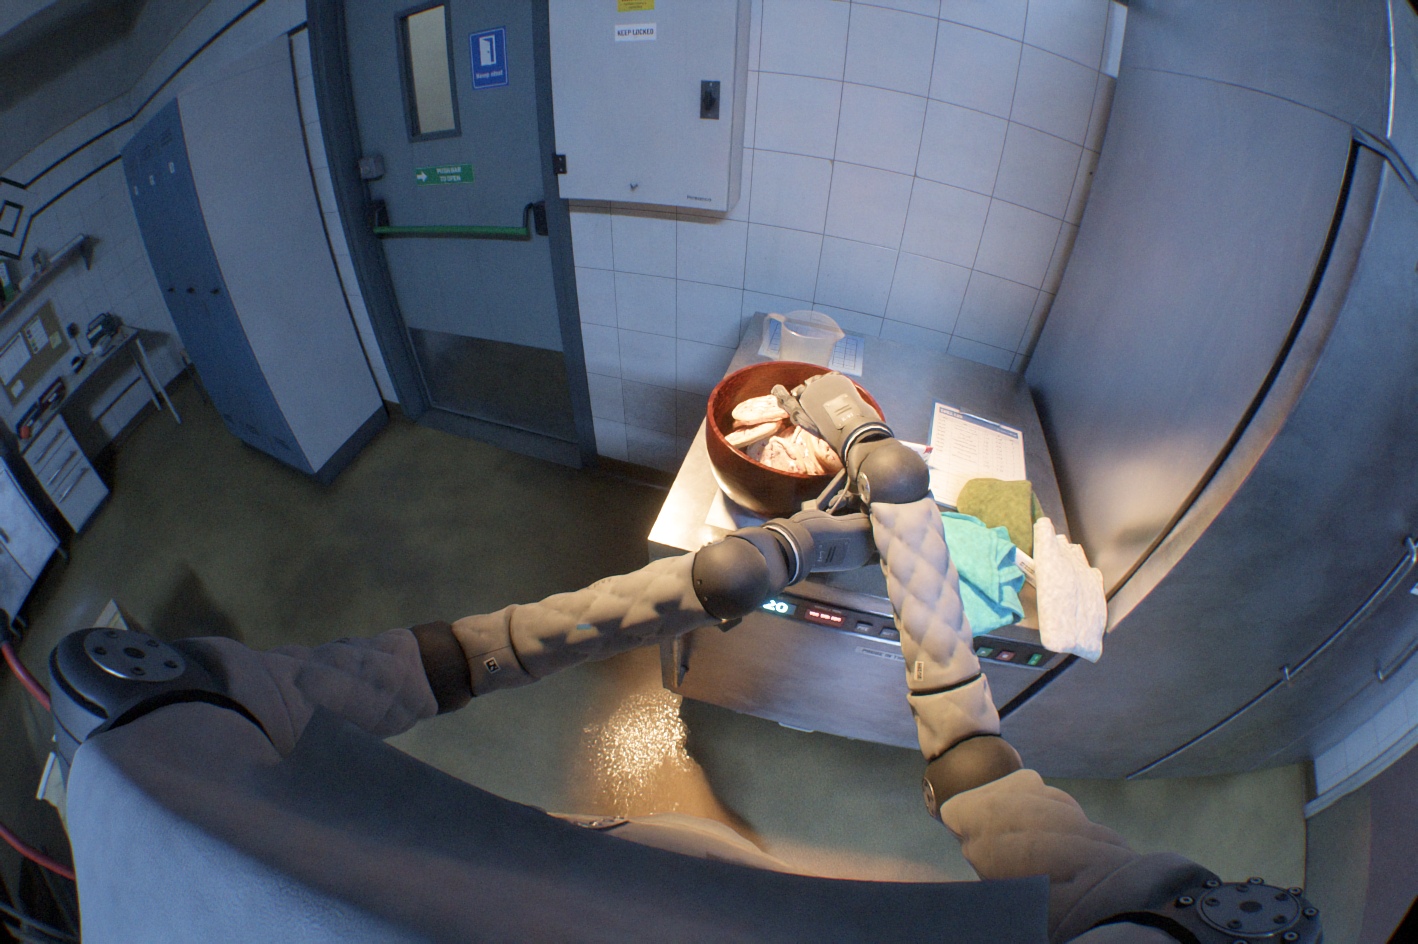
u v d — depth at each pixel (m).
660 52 0.912
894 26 0.831
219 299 1.282
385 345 2.027
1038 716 0.842
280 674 0.221
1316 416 0.288
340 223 1.635
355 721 0.264
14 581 0.857
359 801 0.128
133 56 1.043
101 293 1.685
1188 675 0.630
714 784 1.258
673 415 1.804
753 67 0.995
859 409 0.566
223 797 0.083
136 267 1.940
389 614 1.573
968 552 0.696
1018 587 0.711
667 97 0.983
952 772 0.343
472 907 0.073
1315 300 0.254
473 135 1.386
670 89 0.968
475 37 1.145
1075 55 0.708
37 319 1.146
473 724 1.333
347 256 1.743
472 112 1.329
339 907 0.057
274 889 0.054
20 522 0.950
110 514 1.671
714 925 0.105
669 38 0.885
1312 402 0.284
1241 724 0.691
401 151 1.475
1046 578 0.659
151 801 0.056
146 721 0.090
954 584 0.426
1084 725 0.830
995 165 0.967
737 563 0.420
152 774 0.067
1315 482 0.326
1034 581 0.709
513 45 1.152
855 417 0.562
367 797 0.131
